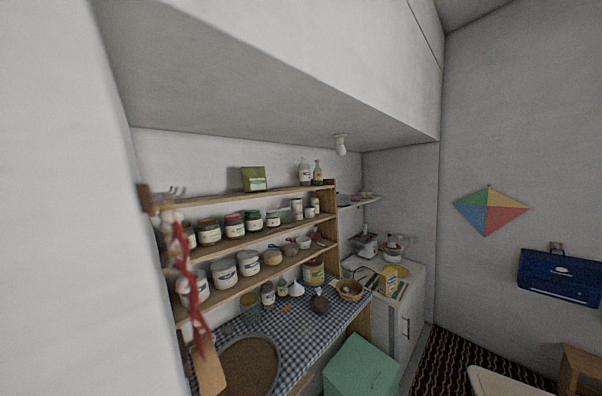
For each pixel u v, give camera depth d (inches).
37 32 5.91
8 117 5.64
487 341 53.45
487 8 41.21
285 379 25.78
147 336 8.35
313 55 14.79
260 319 36.96
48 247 6.30
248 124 27.17
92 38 6.71
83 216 6.81
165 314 10.64
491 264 49.86
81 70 6.58
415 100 34.56
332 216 45.96
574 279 36.58
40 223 6.16
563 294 37.91
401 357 45.07
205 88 15.95
